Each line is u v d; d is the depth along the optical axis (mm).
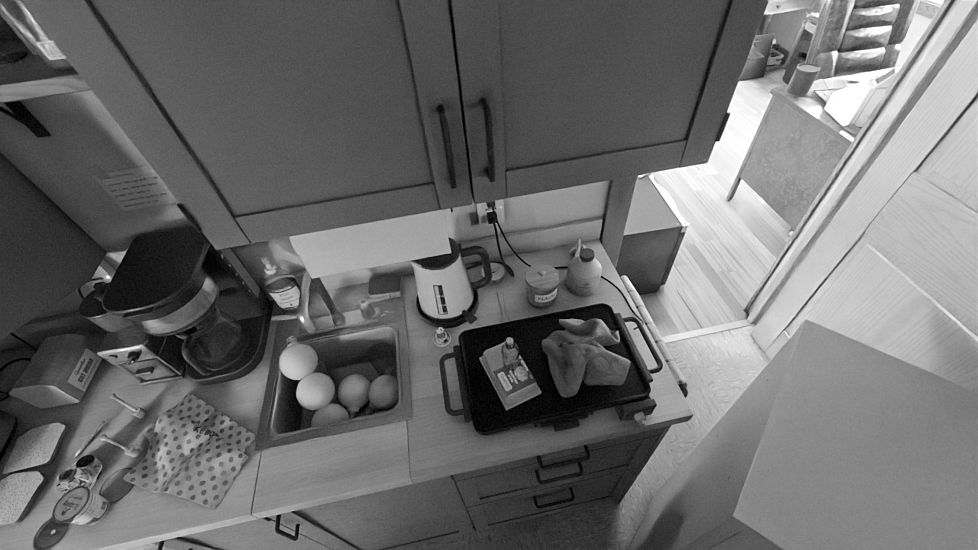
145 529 880
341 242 768
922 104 1198
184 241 982
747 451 676
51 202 939
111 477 956
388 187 650
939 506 560
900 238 1323
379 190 650
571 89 590
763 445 626
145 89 485
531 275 1148
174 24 450
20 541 880
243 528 1032
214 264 1030
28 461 981
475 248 1078
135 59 466
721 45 578
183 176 568
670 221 1981
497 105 579
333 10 468
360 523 1193
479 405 953
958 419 632
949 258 1203
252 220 639
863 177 1403
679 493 1103
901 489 576
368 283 1299
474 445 950
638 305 1294
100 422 1048
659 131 670
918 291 1303
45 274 894
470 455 936
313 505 915
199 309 938
